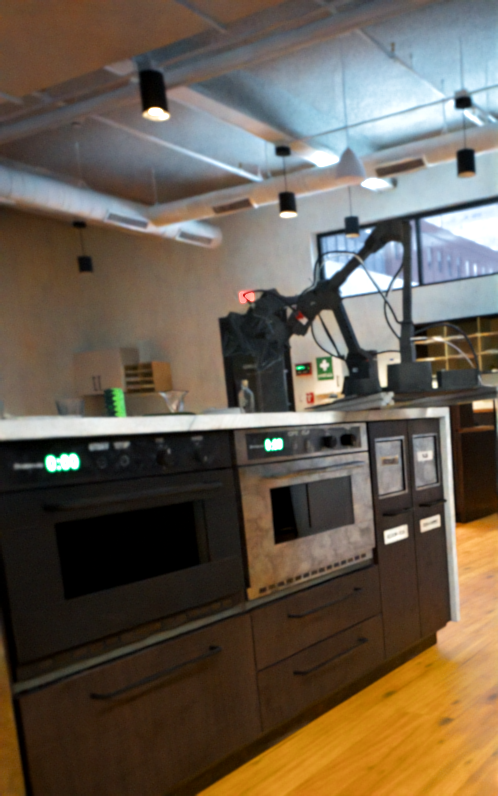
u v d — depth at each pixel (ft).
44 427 4.511
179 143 25.362
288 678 6.685
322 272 29.841
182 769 5.621
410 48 20.054
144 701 5.295
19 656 4.487
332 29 14.175
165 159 26.733
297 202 29.349
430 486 8.953
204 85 19.451
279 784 6.159
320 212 28.994
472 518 21.042
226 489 5.953
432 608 9.074
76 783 4.844
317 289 7.280
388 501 8.121
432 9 18.270
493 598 11.942
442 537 9.267
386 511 8.089
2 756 4.416
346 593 7.454
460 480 20.503
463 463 20.451
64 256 34.038
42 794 4.642
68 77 15.415
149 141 25.110
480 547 16.726
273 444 6.437
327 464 7.129
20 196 22.954
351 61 20.448
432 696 7.873
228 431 6.053
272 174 28.947
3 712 4.412
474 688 8.025
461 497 20.577
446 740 6.775
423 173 26.977
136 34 13.948
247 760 6.594
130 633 5.225
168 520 5.625
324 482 7.328
